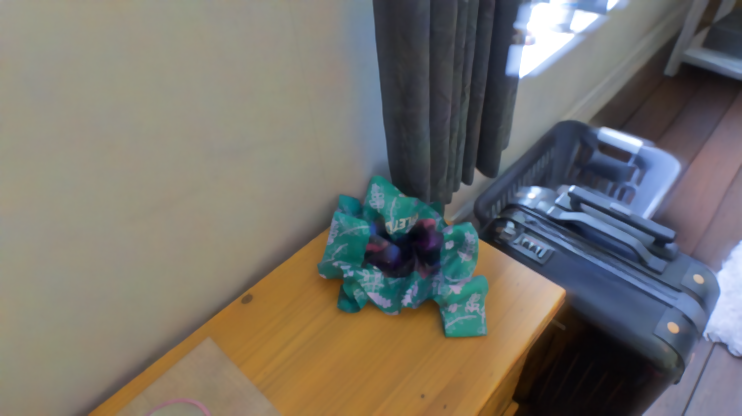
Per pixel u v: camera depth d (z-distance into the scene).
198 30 0.507
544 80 1.355
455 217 1.312
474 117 0.845
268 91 0.618
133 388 0.600
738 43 1.853
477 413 0.557
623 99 1.977
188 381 0.598
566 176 1.600
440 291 0.608
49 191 0.468
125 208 0.540
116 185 0.519
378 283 0.660
